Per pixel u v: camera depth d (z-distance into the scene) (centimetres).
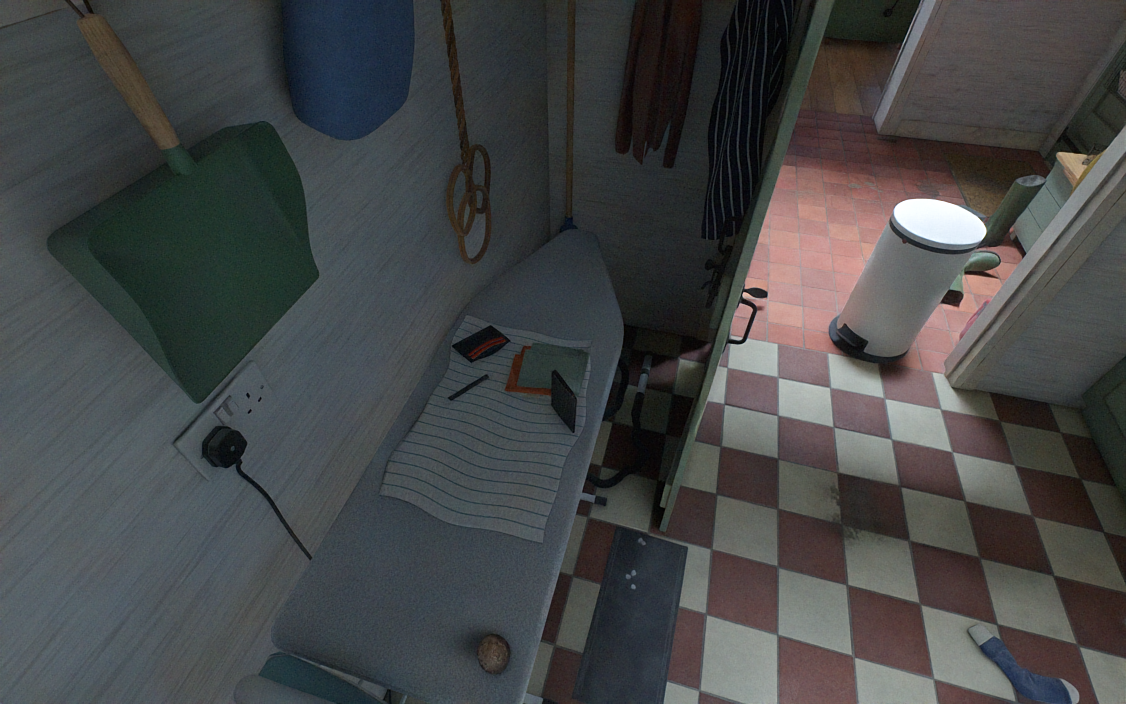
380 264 102.1
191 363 57.1
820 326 244.6
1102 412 193.5
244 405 73.6
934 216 197.3
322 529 100.5
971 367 209.9
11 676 52.4
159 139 46.9
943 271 195.8
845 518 180.4
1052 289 179.8
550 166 201.1
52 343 50.2
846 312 233.5
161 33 54.2
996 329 196.1
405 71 73.7
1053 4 307.9
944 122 363.8
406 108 100.4
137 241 51.5
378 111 71.7
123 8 50.4
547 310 122.7
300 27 60.2
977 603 161.3
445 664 73.1
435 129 112.6
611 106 179.3
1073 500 184.1
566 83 178.1
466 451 96.6
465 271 142.8
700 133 177.4
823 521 179.8
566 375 107.3
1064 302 183.1
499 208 158.6
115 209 45.3
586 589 165.3
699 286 220.5
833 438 202.6
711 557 172.0
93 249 48.1
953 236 189.1
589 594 164.3
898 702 144.1
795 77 74.6
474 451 96.6
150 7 52.7
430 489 91.4
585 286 128.5
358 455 107.9
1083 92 326.6
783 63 145.8
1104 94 309.5
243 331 62.8
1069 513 180.9
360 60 63.2
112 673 63.2
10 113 43.8
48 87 45.9
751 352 233.8
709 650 153.2
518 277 131.1
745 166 162.8
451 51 98.3
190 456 66.5
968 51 333.6
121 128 52.3
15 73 43.6
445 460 95.3
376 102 69.9
